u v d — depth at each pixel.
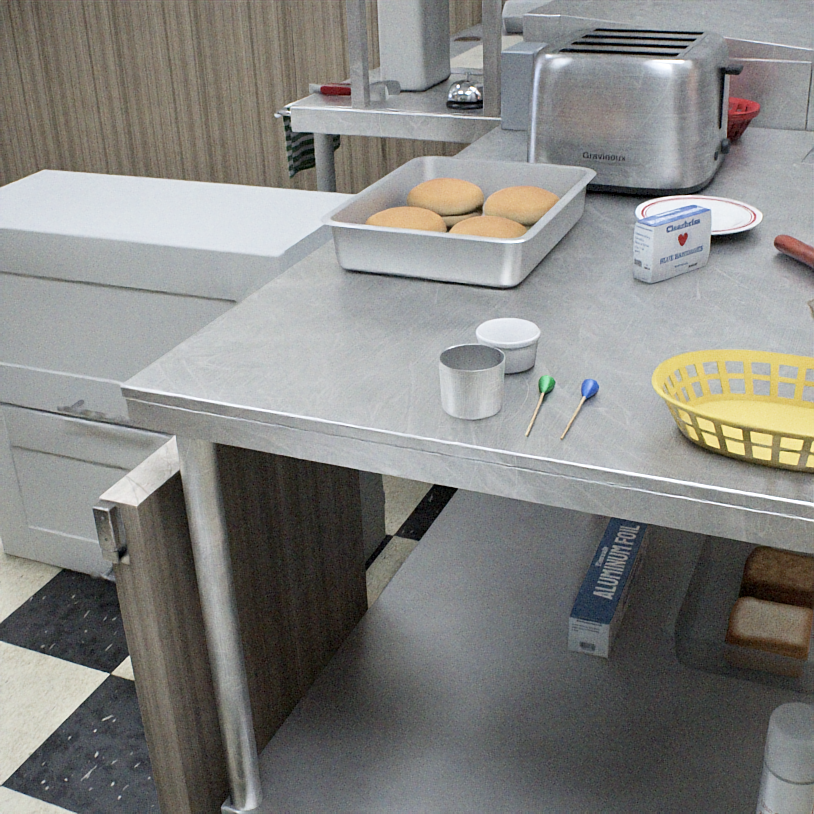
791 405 1.025
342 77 3.608
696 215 1.316
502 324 1.146
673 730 1.481
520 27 2.915
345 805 1.388
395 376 1.118
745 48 1.928
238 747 1.341
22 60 4.077
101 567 2.375
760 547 1.752
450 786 1.410
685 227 1.312
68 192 2.257
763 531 0.910
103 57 3.933
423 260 1.331
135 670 1.310
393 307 1.278
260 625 1.486
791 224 1.486
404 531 2.511
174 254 1.947
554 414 1.034
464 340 1.189
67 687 2.085
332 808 1.385
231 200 2.158
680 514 0.933
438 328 1.220
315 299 1.309
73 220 2.087
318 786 1.418
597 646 1.611
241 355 1.177
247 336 1.221
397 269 1.351
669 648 1.629
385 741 1.485
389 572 2.375
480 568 1.824
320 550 1.621
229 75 3.767
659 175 1.584
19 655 2.172
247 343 1.204
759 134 1.913
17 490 2.375
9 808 1.822
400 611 1.732
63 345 2.151
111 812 1.809
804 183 1.650
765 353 1.030
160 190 2.240
